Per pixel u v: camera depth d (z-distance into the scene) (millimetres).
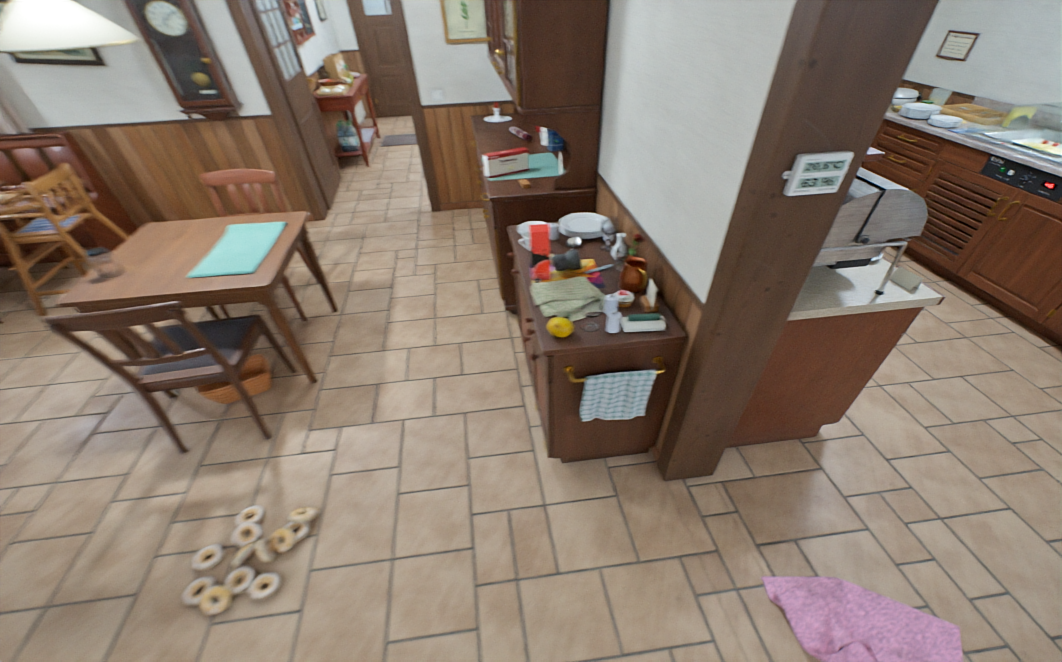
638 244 1859
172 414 2312
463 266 3389
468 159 3899
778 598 1565
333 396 2380
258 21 3227
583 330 1538
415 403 2325
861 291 1543
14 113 3181
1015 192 2567
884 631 1480
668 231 1570
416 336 2753
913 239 3209
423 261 3464
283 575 1675
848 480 1915
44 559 1746
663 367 1537
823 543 1712
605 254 1938
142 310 1585
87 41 1520
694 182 1343
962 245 2891
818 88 878
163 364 1954
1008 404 2212
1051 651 1428
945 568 1630
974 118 3036
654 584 1615
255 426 2235
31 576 1697
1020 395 2255
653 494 1889
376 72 6524
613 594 1593
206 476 2018
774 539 1729
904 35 832
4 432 2250
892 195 1274
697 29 1214
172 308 1622
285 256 2165
